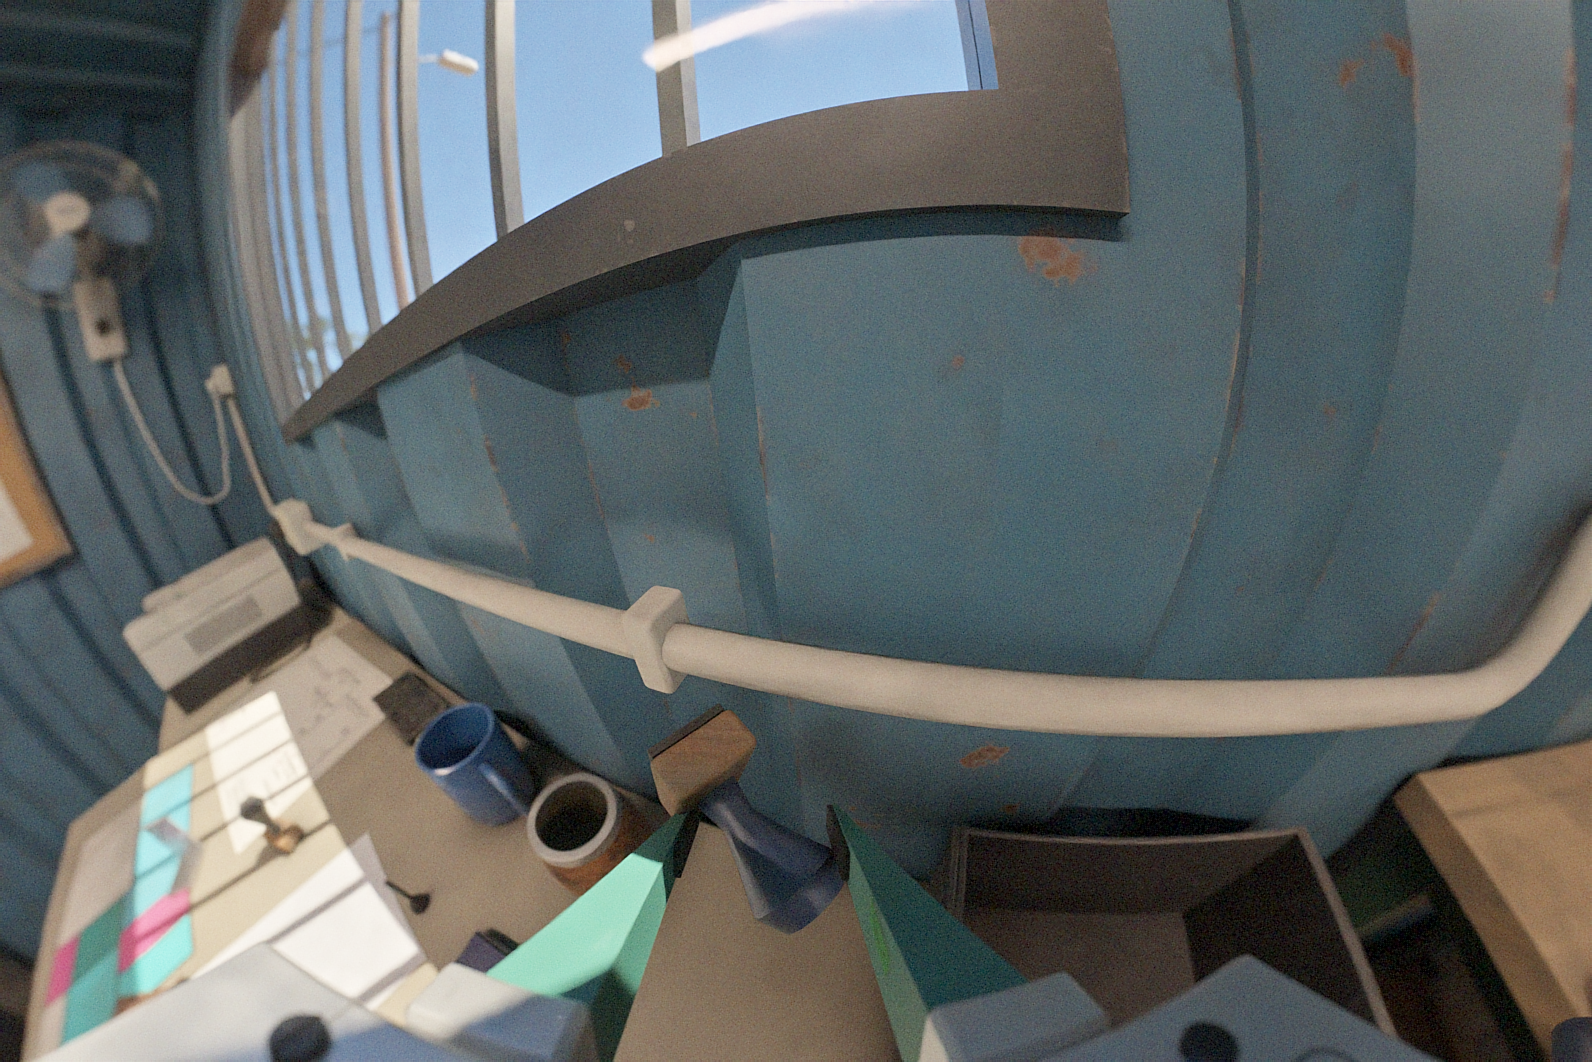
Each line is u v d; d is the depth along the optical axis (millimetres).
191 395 480
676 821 99
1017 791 157
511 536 197
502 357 161
